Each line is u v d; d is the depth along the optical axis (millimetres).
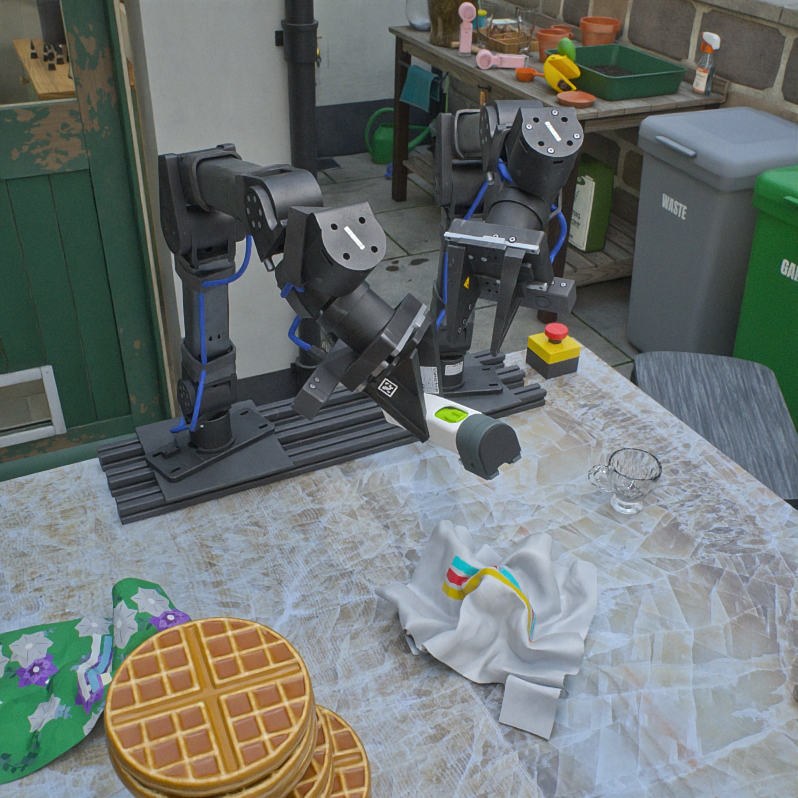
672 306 3119
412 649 1047
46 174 2254
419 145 5383
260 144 2286
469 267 896
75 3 2073
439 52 3801
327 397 856
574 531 1240
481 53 3524
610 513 1273
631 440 1421
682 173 2883
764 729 980
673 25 3510
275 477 1305
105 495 1277
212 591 1129
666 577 1170
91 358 2576
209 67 2129
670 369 2315
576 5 4017
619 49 3595
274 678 781
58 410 2602
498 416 1457
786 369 2713
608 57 3614
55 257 2376
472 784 916
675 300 3094
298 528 1230
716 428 2100
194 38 2080
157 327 2533
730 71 3304
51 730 933
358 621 1094
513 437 806
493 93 3558
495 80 3454
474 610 1028
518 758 943
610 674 1037
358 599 1124
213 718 744
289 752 726
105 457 1305
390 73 5059
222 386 1221
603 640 1079
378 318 838
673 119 2942
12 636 1048
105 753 934
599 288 3857
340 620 1095
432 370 901
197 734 727
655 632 1092
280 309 2573
